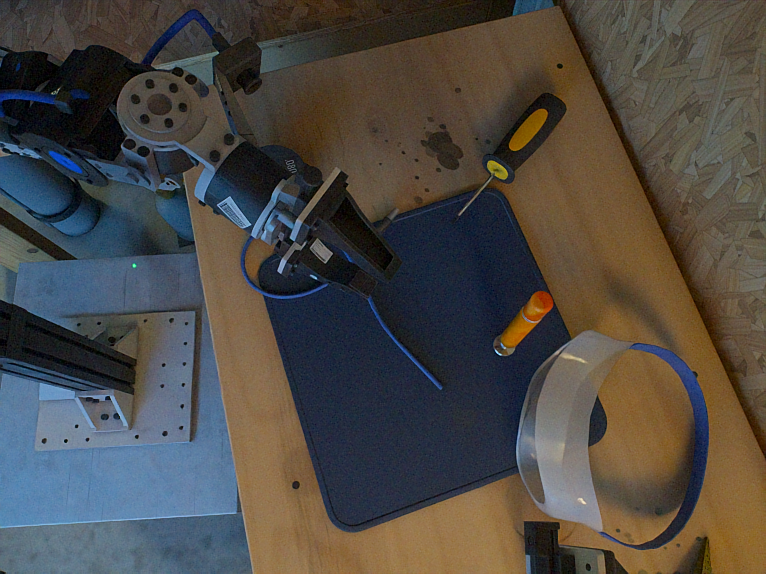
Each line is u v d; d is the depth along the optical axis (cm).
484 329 52.4
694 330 52.3
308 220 35.4
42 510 88.8
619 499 48.0
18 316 64.6
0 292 150.1
